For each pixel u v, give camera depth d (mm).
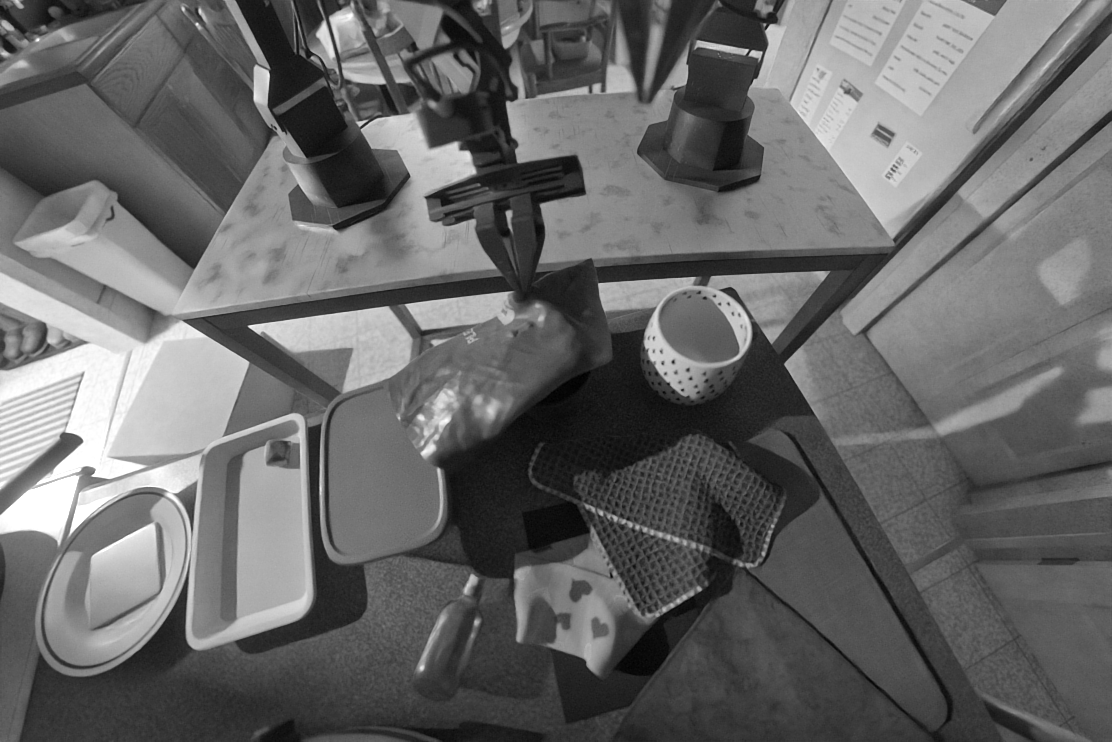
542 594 313
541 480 352
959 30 790
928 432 1283
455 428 312
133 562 330
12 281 1167
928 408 1279
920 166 995
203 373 1224
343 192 505
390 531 294
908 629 291
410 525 295
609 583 317
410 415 330
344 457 323
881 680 273
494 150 279
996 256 943
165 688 288
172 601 305
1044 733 256
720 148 489
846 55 1078
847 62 1084
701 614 305
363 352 1539
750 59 425
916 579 1067
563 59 1704
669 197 507
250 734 273
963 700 264
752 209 493
